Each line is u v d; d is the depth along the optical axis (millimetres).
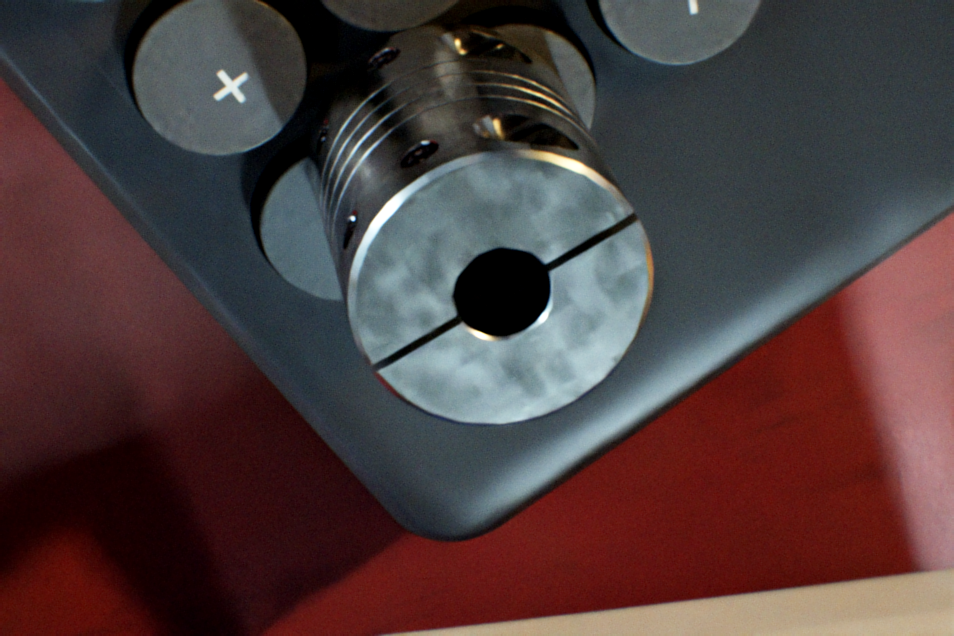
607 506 271
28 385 248
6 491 254
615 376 241
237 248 228
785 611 107
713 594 280
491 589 273
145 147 221
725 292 238
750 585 281
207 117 218
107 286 245
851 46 229
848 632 104
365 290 194
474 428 241
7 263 241
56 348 247
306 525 264
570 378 201
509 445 242
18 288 243
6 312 244
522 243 194
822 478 275
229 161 223
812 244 238
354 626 272
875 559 283
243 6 213
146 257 244
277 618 269
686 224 234
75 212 240
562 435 243
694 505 273
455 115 198
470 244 193
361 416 238
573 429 243
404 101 204
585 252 195
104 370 249
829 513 278
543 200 193
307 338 233
